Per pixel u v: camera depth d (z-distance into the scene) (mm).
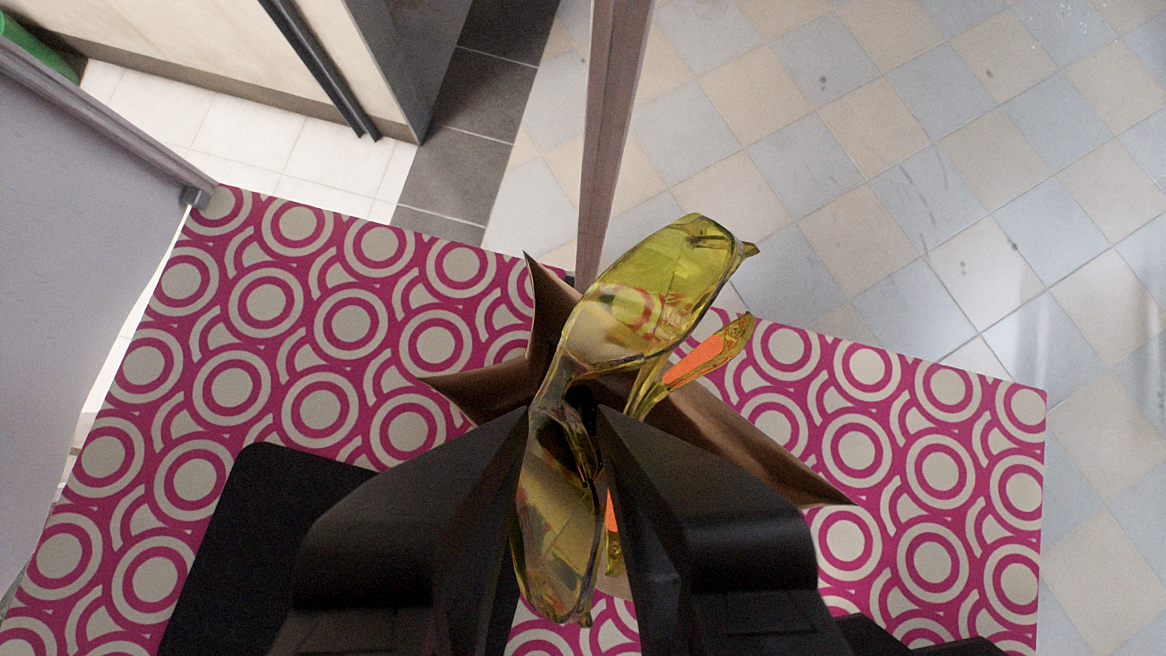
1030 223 1581
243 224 574
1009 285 1532
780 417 563
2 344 435
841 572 533
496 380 301
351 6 1014
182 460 518
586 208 292
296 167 1479
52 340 475
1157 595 1366
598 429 141
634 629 510
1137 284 1558
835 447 560
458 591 97
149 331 543
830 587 529
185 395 532
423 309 565
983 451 569
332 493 517
